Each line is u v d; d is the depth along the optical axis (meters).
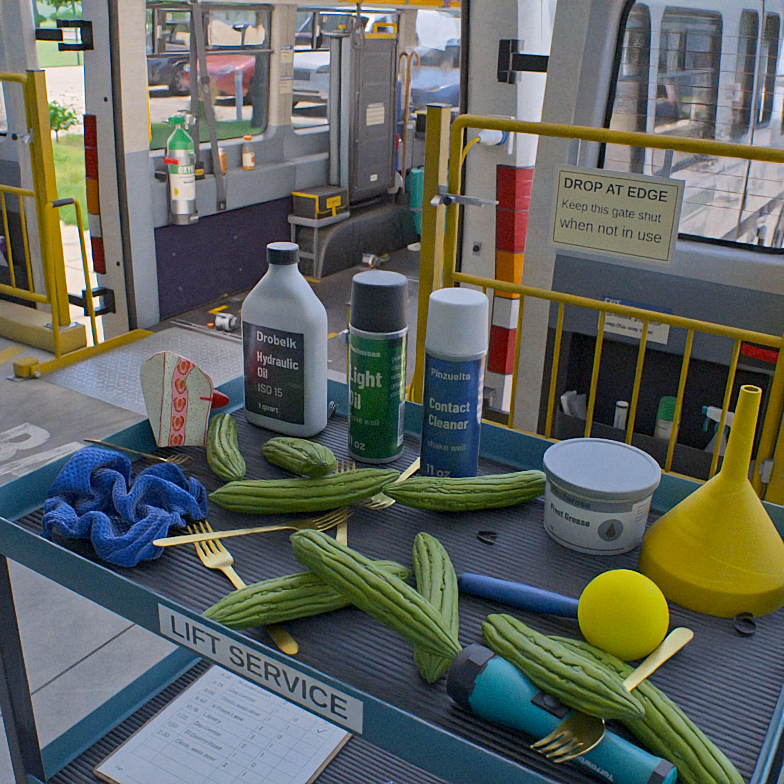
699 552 0.790
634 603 0.676
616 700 0.586
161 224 4.015
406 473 0.999
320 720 1.108
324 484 0.910
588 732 0.602
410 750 0.617
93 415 3.122
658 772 0.573
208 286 4.311
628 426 2.457
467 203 2.475
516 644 0.672
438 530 0.900
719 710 0.675
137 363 3.570
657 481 0.855
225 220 4.375
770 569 0.784
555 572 0.839
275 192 4.628
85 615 2.106
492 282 2.534
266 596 0.731
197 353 3.694
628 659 0.689
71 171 10.770
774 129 6.004
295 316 1.020
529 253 2.619
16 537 0.812
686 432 2.582
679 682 0.703
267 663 0.671
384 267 5.028
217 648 0.698
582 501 0.847
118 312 3.926
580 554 0.868
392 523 0.909
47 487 0.922
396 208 5.274
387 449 1.022
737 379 2.453
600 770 0.593
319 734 1.086
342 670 0.704
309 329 1.023
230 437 1.006
